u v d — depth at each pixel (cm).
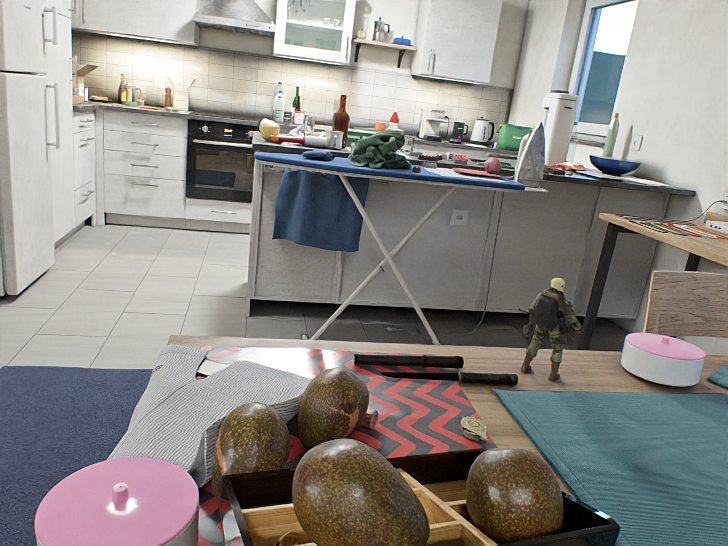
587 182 280.7
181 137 422.1
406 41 469.8
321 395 60.0
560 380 86.4
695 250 210.0
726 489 62.7
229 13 415.8
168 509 43.3
